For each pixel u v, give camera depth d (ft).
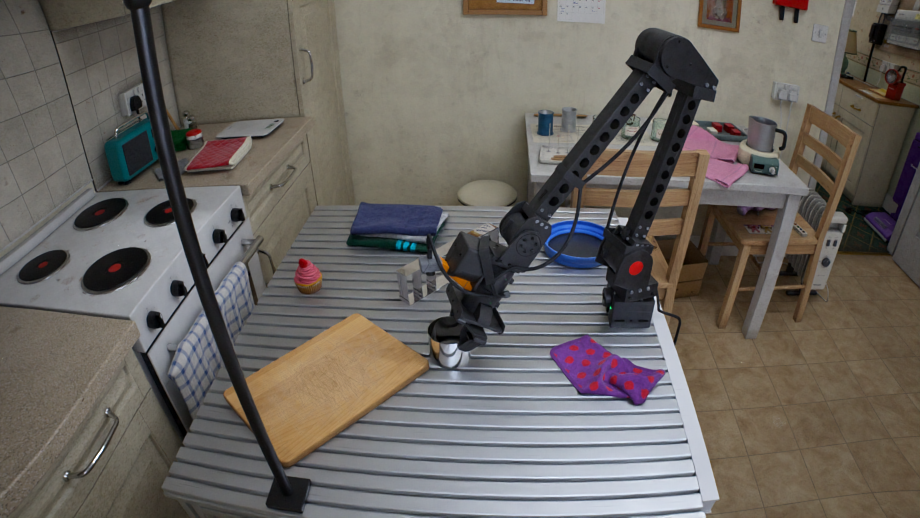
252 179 4.784
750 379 6.437
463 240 2.960
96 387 2.564
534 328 3.522
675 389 3.012
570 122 7.040
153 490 3.195
